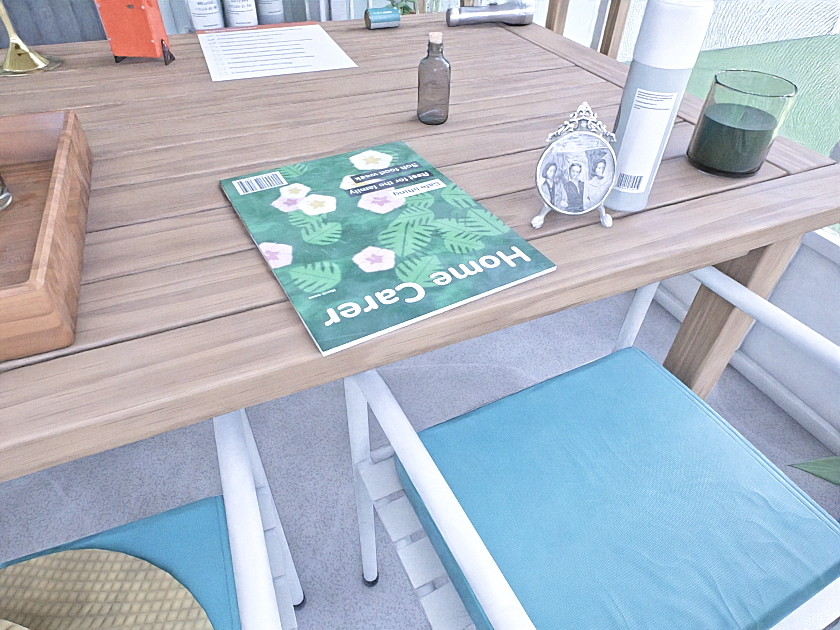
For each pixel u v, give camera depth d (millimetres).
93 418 329
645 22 434
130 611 486
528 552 547
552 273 449
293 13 2564
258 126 656
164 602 497
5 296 331
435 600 567
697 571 538
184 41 905
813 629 559
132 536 553
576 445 648
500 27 1023
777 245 627
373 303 407
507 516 575
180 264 446
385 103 722
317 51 880
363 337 380
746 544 561
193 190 536
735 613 511
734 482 615
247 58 842
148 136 627
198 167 573
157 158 586
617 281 466
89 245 463
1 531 1022
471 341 1437
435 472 441
